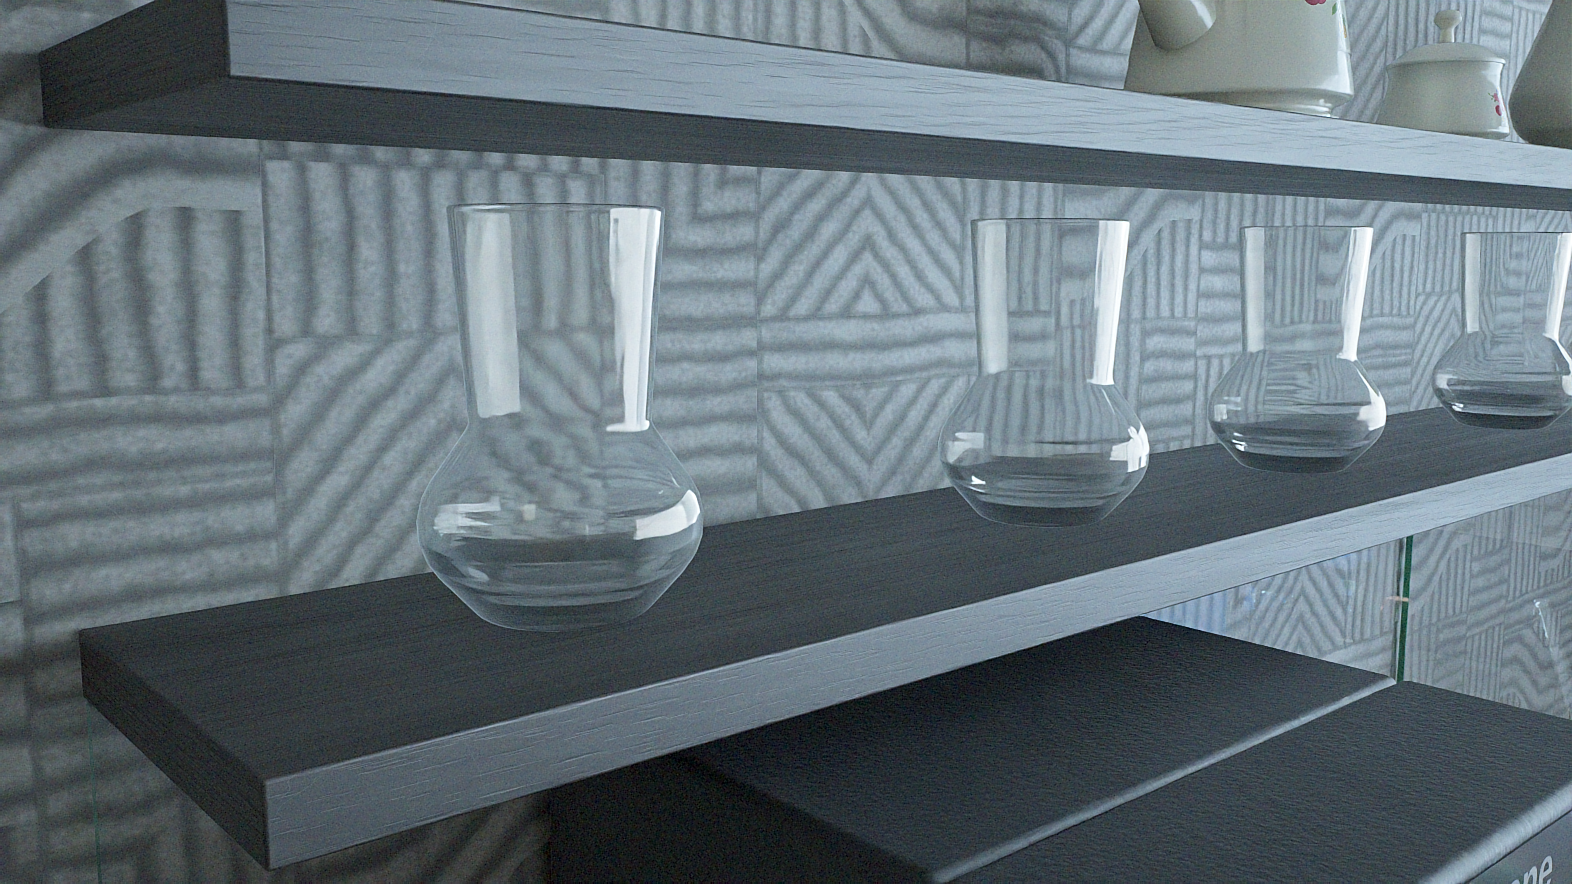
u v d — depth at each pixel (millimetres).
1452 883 459
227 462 560
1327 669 678
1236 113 664
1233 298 1049
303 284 573
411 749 408
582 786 617
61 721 529
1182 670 676
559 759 443
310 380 579
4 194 497
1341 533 782
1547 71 1200
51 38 502
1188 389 1021
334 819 394
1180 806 510
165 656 493
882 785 529
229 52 353
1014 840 482
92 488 527
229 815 403
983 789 526
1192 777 539
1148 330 979
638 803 582
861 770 545
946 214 827
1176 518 754
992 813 503
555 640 515
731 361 729
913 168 732
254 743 407
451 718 429
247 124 484
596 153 626
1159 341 990
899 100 513
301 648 504
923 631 554
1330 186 918
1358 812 506
